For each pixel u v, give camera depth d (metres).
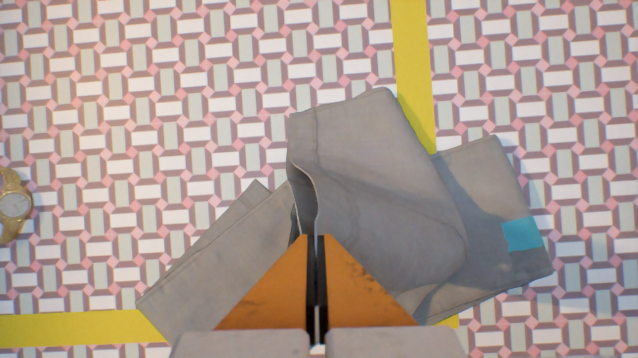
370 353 0.065
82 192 0.334
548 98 0.315
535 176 0.315
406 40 0.321
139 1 0.333
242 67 0.328
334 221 0.132
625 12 0.312
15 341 0.337
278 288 0.088
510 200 0.301
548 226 0.314
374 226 0.160
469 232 0.313
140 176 0.332
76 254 0.334
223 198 0.328
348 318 0.077
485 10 0.318
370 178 0.290
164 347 0.330
